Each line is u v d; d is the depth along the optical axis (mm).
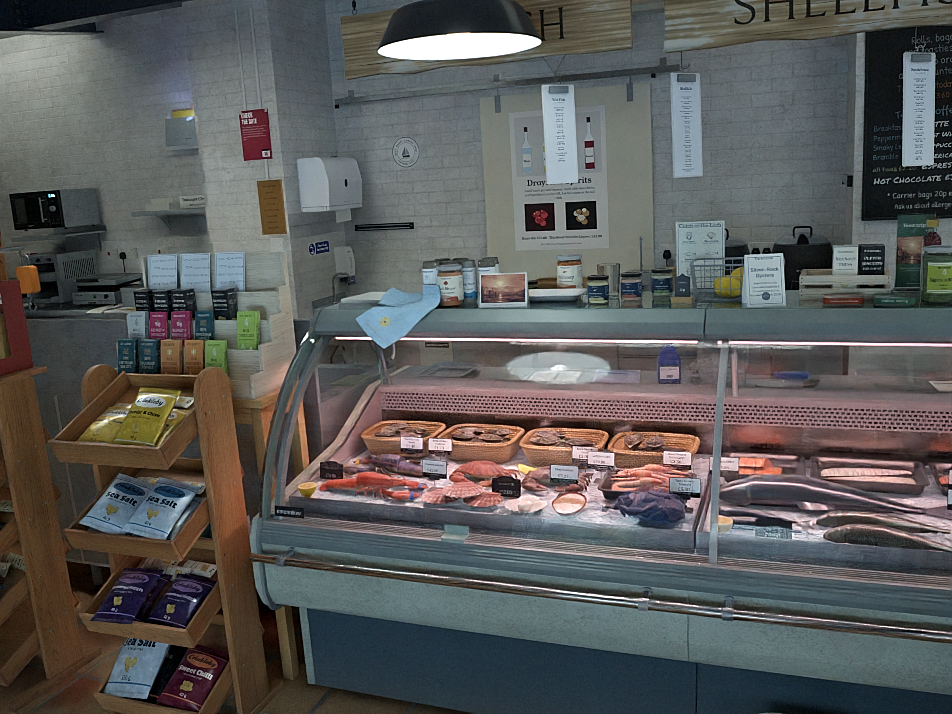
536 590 2143
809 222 4786
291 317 2852
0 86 6636
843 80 4569
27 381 2789
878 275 2316
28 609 3044
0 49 6558
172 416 2438
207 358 2744
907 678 1932
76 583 3704
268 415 2716
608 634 2170
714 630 2067
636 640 2148
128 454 2324
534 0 2657
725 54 4750
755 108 4756
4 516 2897
